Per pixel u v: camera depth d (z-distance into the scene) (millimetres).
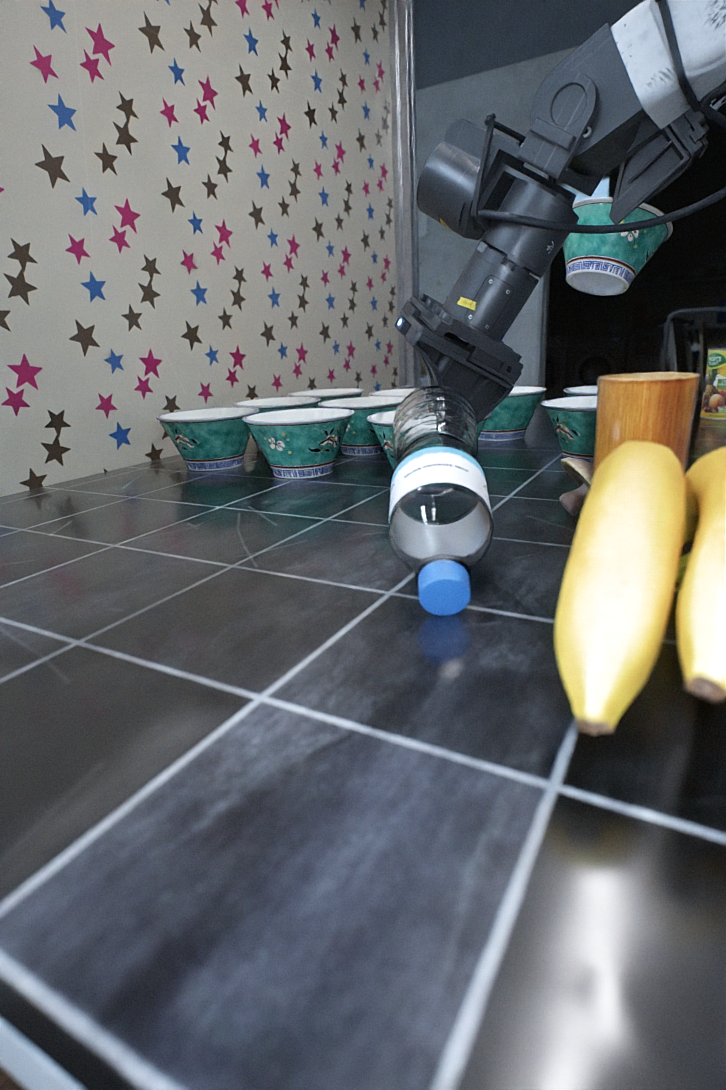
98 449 741
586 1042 121
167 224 792
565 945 140
